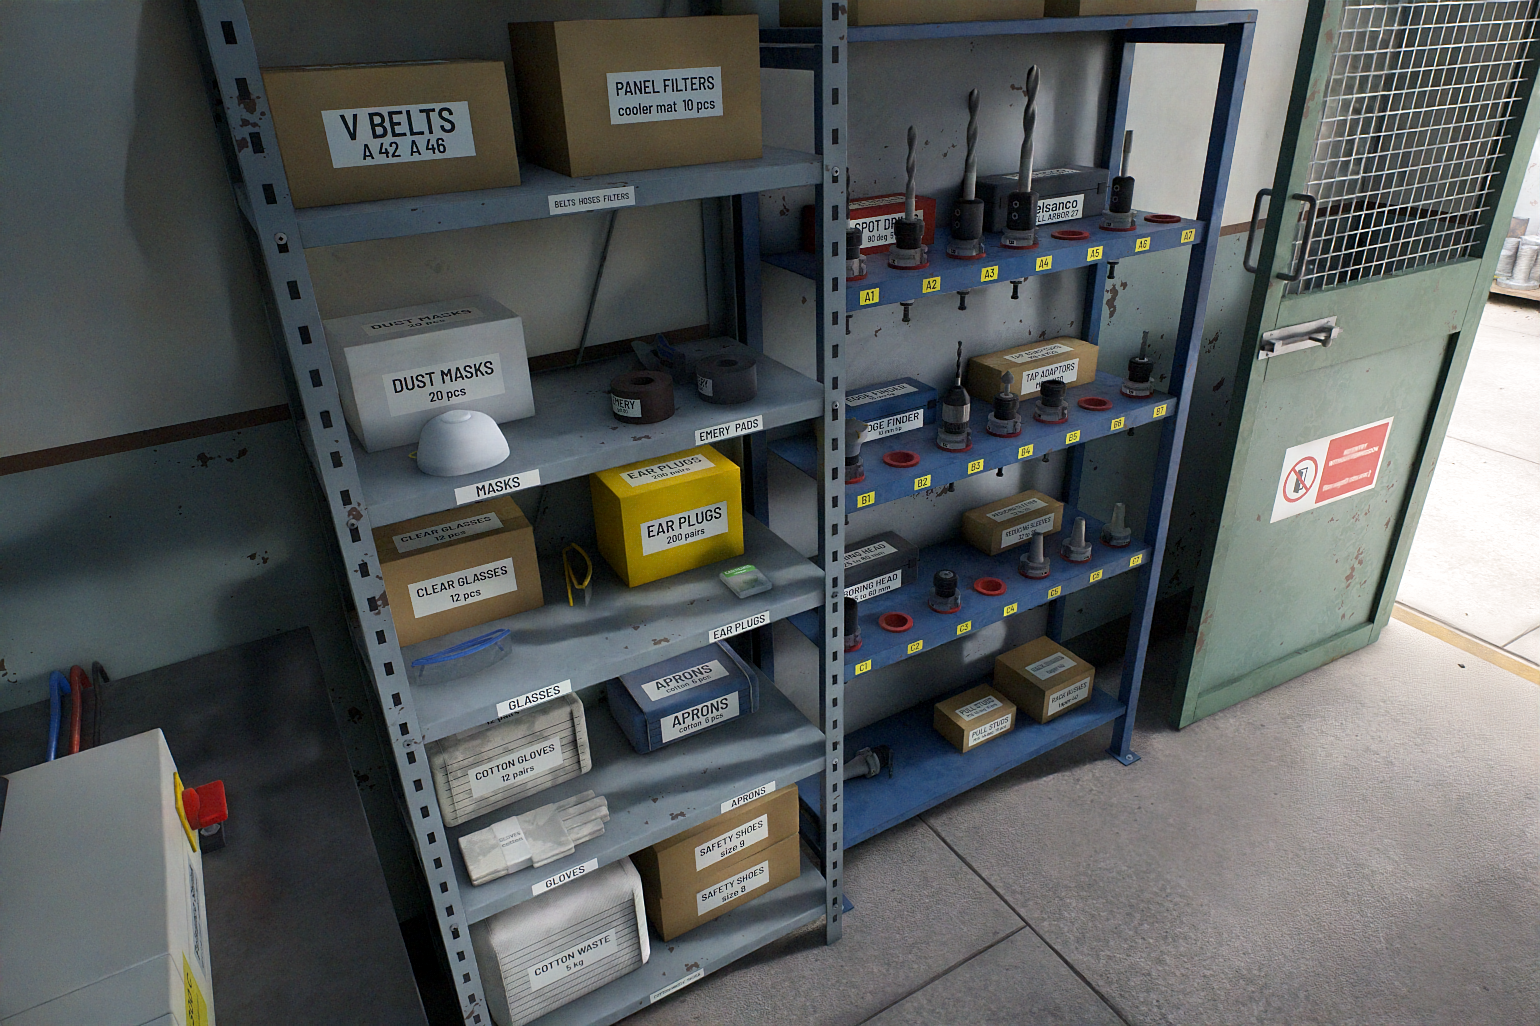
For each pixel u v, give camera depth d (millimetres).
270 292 1387
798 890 2006
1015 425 1902
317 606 1601
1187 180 2260
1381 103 2516
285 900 1063
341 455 1152
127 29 1204
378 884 1079
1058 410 1943
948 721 2310
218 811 1073
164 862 919
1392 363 2395
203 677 1435
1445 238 2476
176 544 1457
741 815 1876
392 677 1294
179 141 1273
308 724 1331
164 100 1249
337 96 1083
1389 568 2762
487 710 1393
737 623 1569
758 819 1906
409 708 1324
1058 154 2013
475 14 1391
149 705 1379
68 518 1372
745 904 1979
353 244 1424
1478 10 2294
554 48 1196
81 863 920
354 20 1320
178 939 875
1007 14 1529
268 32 1277
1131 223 1858
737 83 1316
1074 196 1925
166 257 1314
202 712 1361
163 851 931
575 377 1602
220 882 1089
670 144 1303
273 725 1331
